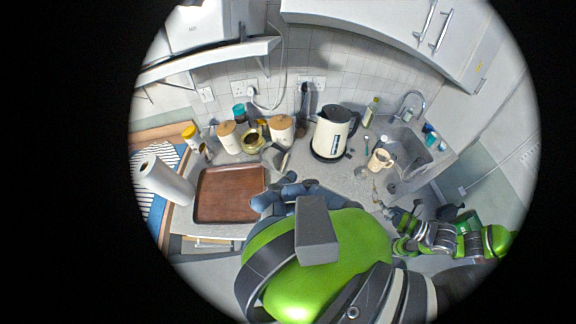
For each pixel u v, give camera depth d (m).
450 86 0.828
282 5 0.139
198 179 0.316
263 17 0.264
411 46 0.271
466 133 0.746
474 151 0.968
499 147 0.646
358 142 0.690
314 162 0.550
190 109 0.407
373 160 0.535
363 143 0.693
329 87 0.661
